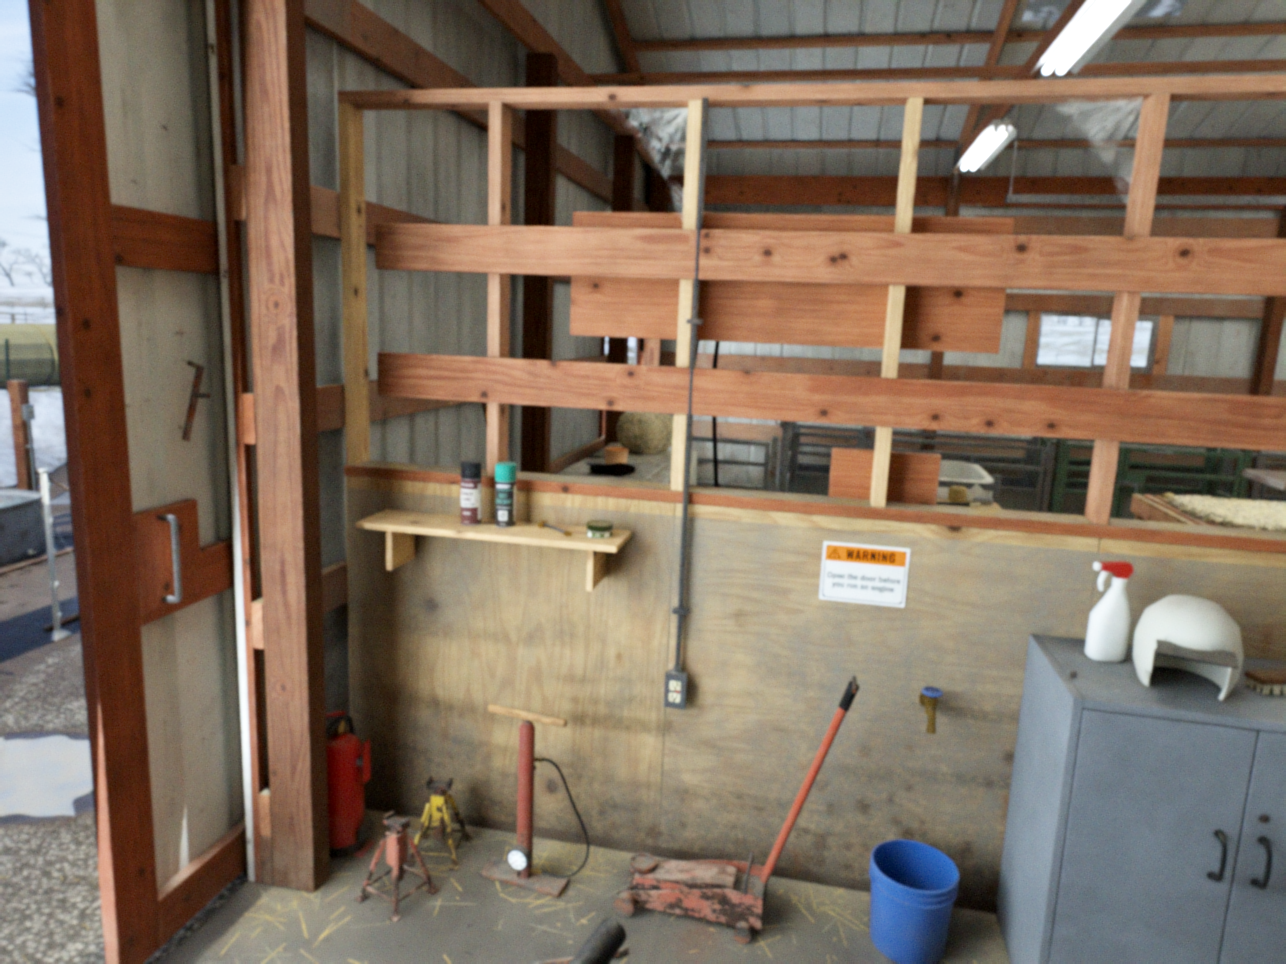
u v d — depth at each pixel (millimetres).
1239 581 2343
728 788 2757
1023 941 2310
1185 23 5306
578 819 2681
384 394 2745
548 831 2921
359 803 2797
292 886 2622
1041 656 2337
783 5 5498
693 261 2474
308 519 2428
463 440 3951
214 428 2455
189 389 2325
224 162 2268
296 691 2501
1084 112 6293
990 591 2484
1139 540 2371
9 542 5680
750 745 2717
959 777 2595
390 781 3019
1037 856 2238
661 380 2552
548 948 2422
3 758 3302
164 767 2343
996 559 2465
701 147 2416
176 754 2398
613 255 2519
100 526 2023
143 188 2130
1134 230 2265
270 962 2332
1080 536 2403
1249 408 2244
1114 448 2362
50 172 1846
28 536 5833
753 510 2588
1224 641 2015
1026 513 2506
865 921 2587
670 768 2788
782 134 6987
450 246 2617
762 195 7233
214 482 2472
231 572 2491
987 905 2644
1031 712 2394
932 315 2484
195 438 2361
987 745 2561
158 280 2190
